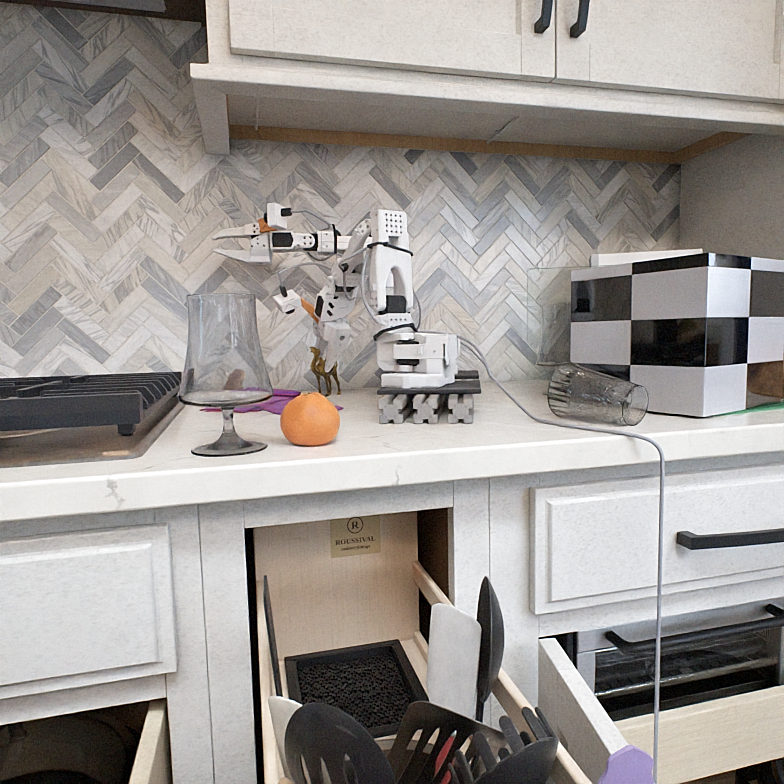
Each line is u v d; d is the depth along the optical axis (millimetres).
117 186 1025
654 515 625
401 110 1016
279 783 299
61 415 583
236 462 503
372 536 676
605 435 587
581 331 806
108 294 1038
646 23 912
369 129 1106
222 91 790
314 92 801
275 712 383
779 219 1076
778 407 742
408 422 706
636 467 638
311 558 661
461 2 837
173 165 1045
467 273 1203
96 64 999
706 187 1239
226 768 555
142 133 1028
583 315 801
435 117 1053
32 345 1015
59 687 496
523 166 1211
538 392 1012
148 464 504
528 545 614
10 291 999
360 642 686
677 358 691
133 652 503
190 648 535
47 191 999
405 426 676
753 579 675
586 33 879
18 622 477
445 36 827
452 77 856
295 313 1123
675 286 686
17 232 993
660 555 582
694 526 639
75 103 997
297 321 1125
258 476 495
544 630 629
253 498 497
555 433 605
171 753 540
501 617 447
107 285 1036
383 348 838
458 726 400
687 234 1298
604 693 734
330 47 789
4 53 964
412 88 820
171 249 1057
